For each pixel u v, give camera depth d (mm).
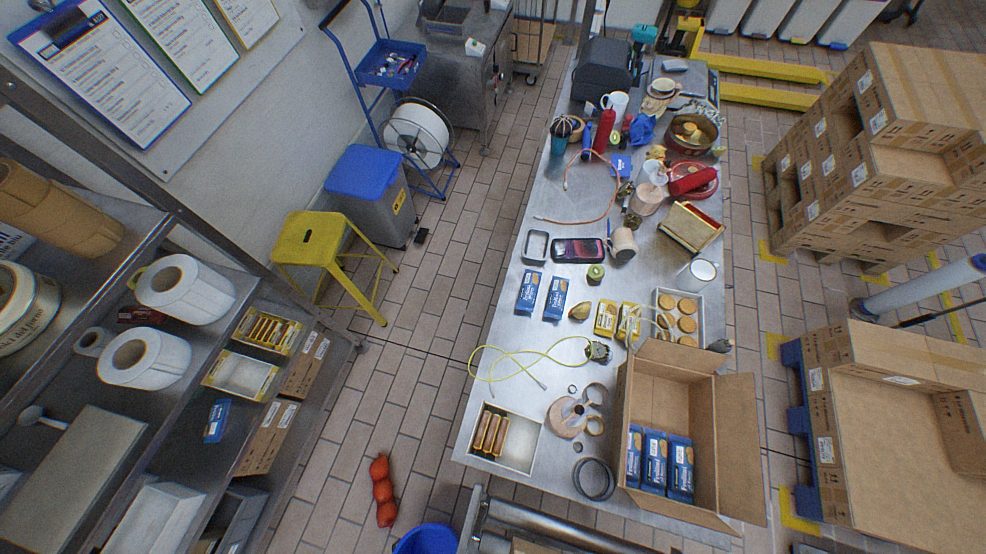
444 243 2234
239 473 1353
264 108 1419
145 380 886
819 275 2069
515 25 3073
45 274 730
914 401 1470
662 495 829
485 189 2437
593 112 1458
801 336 1737
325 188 1729
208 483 1151
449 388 1813
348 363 1886
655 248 1188
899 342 1455
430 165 2242
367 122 2107
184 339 1011
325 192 1889
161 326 1032
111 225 748
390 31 2131
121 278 741
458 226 2294
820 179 1867
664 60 1535
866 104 1680
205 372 990
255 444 1400
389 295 2071
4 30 752
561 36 3292
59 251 756
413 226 2302
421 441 1700
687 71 1495
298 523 1556
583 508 1558
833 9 2866
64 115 604
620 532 1514
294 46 1489
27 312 642
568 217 1257
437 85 2210
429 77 2176
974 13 3317
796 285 2042
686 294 1080
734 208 2312
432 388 1815
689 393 956
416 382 1831
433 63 2084
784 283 2049
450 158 2584
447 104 2317
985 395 1352
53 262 743
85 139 636
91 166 949
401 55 1839
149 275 940
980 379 1379
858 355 1434
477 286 2086
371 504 1583
